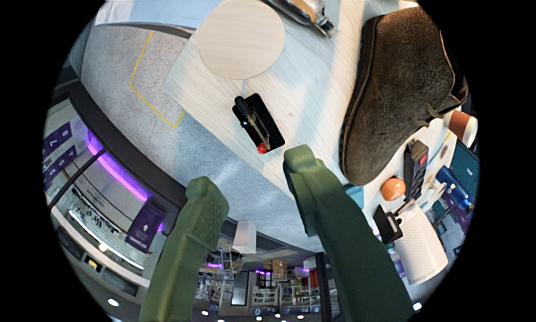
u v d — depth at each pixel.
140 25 0.193
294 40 0.121
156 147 1.372
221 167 1.491
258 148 0.180
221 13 0.065
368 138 0.135
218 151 1.366
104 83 0.810
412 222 0.287
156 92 0.987
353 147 0.164
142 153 1.433
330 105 0.165
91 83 0.745
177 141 1.313
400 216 0.351
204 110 0.179
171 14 0.115
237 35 0.078
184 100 0.169
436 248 0.138
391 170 0.226
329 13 0.092
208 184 0.078
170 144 1.339
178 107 1.090
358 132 0.147
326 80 0.146
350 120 0.159
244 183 1.621
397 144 0.115
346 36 0.106
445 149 0.167
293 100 0.166
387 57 0.073
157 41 0.695
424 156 0.149
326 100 0.162
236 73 0.097
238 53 0.087
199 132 1.243
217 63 0.092
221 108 0.177
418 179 0.189
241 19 0.069
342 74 0.138
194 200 0.071
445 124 0.124
